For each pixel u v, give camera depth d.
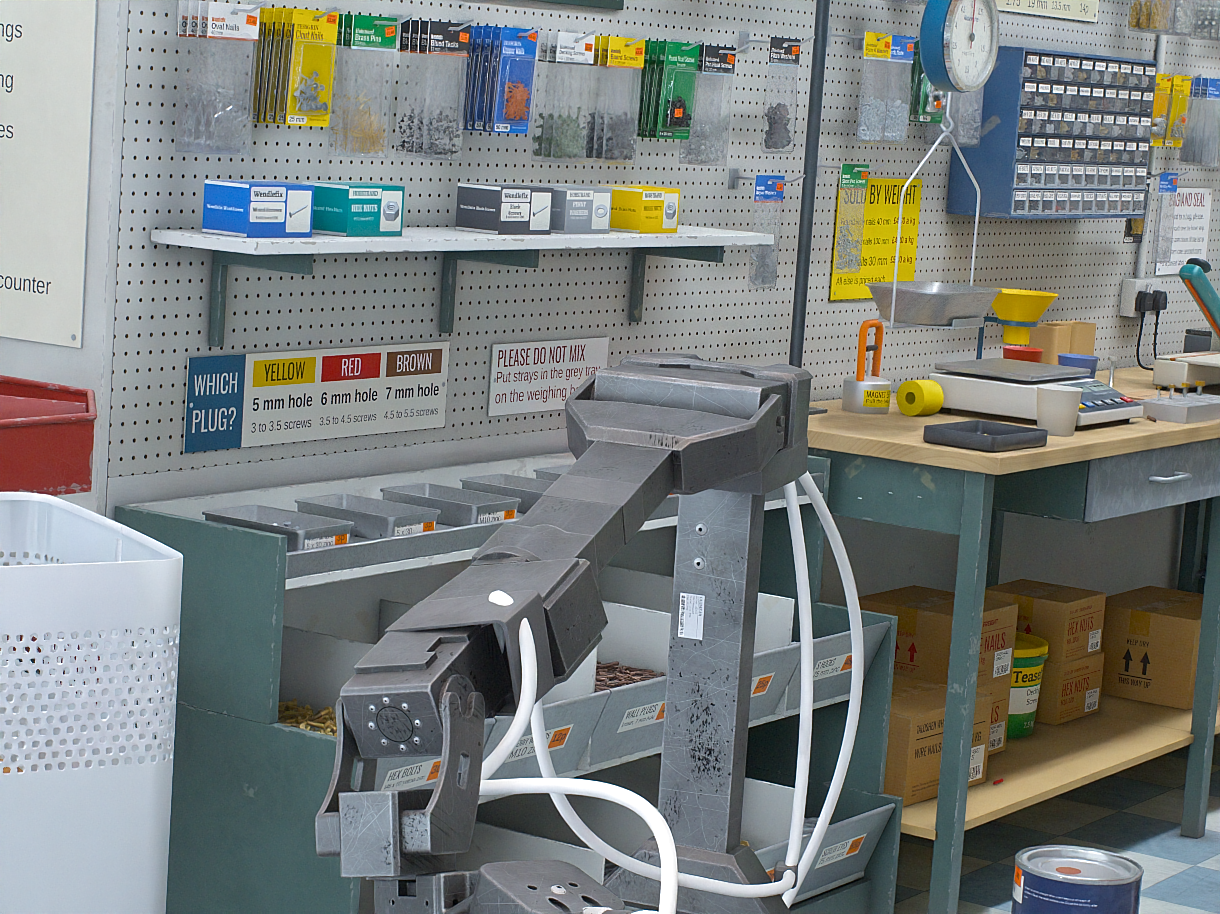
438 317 4.658
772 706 4.866
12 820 1.596
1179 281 7.120
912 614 5.642
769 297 5.507
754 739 5.262
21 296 4.110
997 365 5.691
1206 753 6.074
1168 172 6.979
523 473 4.882
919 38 5.180
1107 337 6.811
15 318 4.119
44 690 1.594
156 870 1.650
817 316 5.668
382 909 1.184
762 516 1.504
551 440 4.967
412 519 4.181
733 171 5.338
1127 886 2.445
